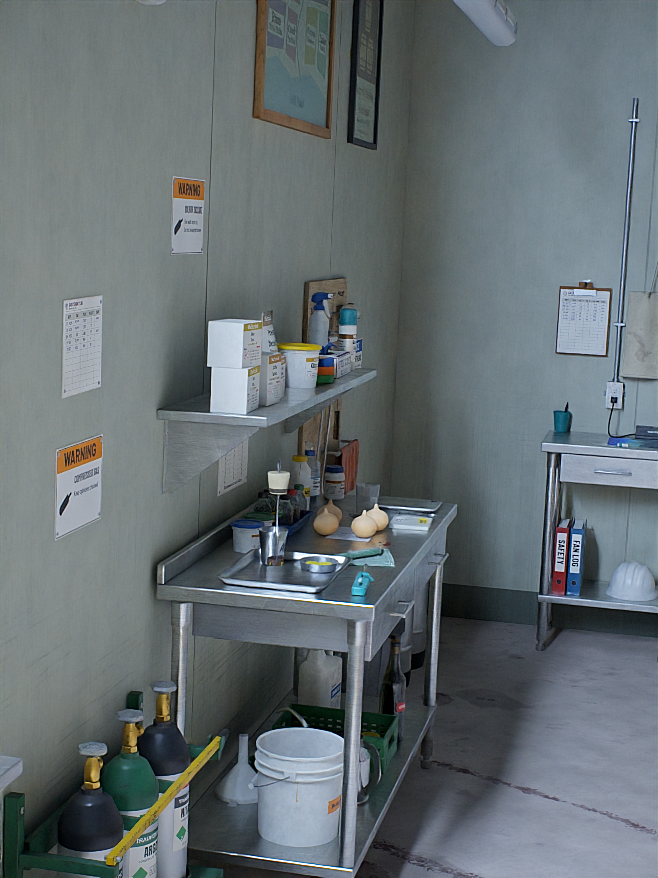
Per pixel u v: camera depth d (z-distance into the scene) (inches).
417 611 242.46
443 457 274.76
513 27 207.99
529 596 274.52
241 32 163.30
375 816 160.20
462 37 264.63
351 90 218.16
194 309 154.26
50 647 123.25
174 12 141.50
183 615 147.26
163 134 141.01
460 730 215.41
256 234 175.24
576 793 193.11
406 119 265.96
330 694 185.48
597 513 269.93
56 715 125.62
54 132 116.34
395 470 277.02
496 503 273.69
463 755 205.20
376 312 251.75
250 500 181.42
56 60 115.70
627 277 263.63
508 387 270.58
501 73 263.95
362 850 151.38
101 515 132.47
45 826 120.50
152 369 142.89
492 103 264.93
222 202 161.08
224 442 147.12
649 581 257.23
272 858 148.45
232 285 167.11
